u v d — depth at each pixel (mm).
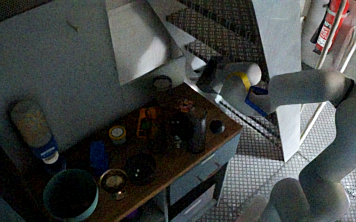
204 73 984
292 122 1514
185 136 1174
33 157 1059
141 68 1576
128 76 1545
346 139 584
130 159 1074
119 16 1278
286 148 1819
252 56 1135
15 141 959
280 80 724
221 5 960
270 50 816
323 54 1208
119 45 1379
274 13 708
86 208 914
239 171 2061
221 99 2237
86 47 943
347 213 1818
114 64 1071
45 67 880
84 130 1168
